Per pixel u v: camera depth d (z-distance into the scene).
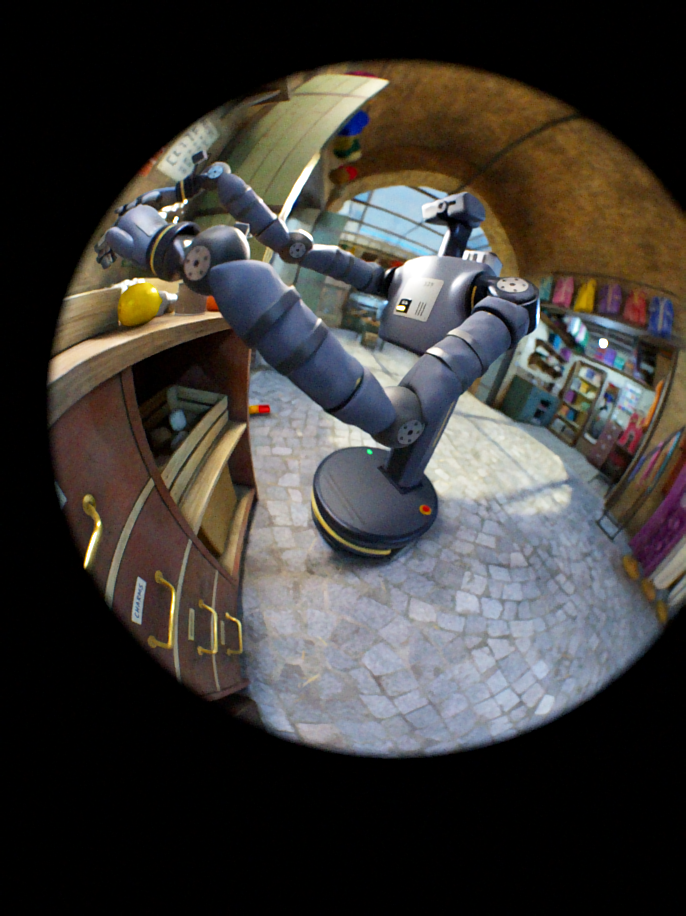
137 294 0.065
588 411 3.105
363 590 0.548
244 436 0.584
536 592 0.576
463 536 0.918
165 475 0.188
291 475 0.955
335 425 1.555
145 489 0.100
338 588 0.525
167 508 0.143
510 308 0.278
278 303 0.138
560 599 0.497
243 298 0.118
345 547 0.606
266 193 0.316
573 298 2.206
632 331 1.339
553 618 0.396
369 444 1.478
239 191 0.146
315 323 0.176
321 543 0.682
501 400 3.962
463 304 0.376
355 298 10.948
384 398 0.242
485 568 0.735
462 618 0.480
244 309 0.125
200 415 0.480
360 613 0.454
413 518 0.666
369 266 0.504
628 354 2.178
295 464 1.039
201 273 0.086
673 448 0.557
